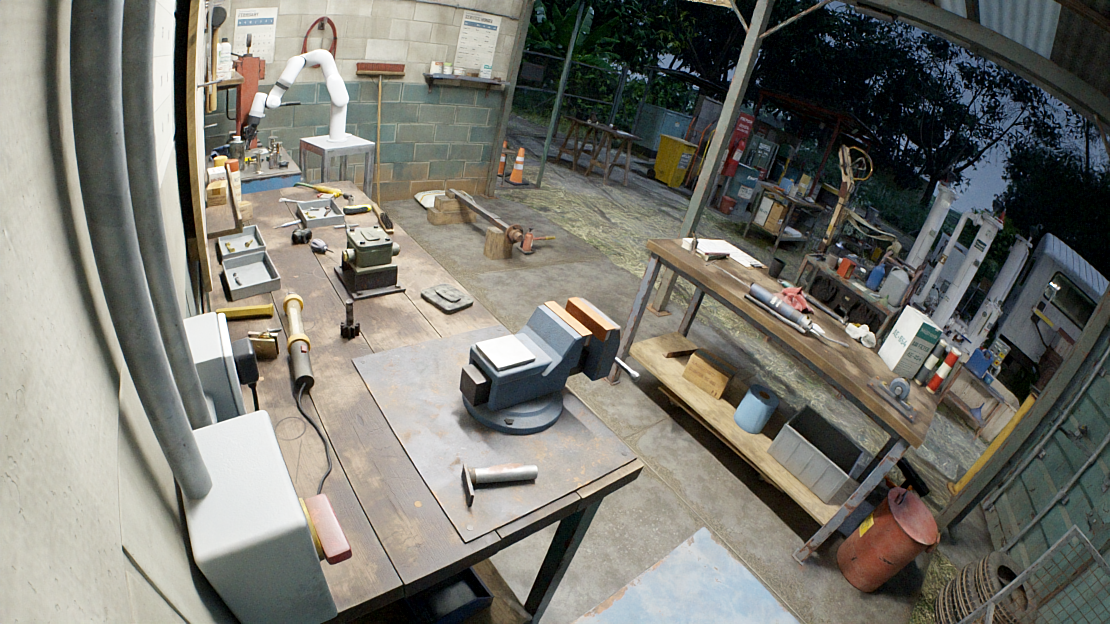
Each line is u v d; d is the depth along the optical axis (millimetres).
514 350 865
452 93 3842
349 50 2992
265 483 230
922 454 2943
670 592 661
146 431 190
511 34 3714
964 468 2959
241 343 419
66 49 69
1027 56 997
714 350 3265
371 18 2895
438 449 819
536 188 5495
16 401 57
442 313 1167
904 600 1824
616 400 2550
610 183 6714
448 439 843
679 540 1905
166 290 232
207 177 988
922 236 4613
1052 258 4411
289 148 3264
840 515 1716
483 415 886
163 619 120
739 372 3113
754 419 2172
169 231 408
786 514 2150
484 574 1394
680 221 5910
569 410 980
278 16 2428
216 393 382
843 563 1912
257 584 222
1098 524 1299
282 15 2442
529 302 3170
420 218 3988
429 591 1301
